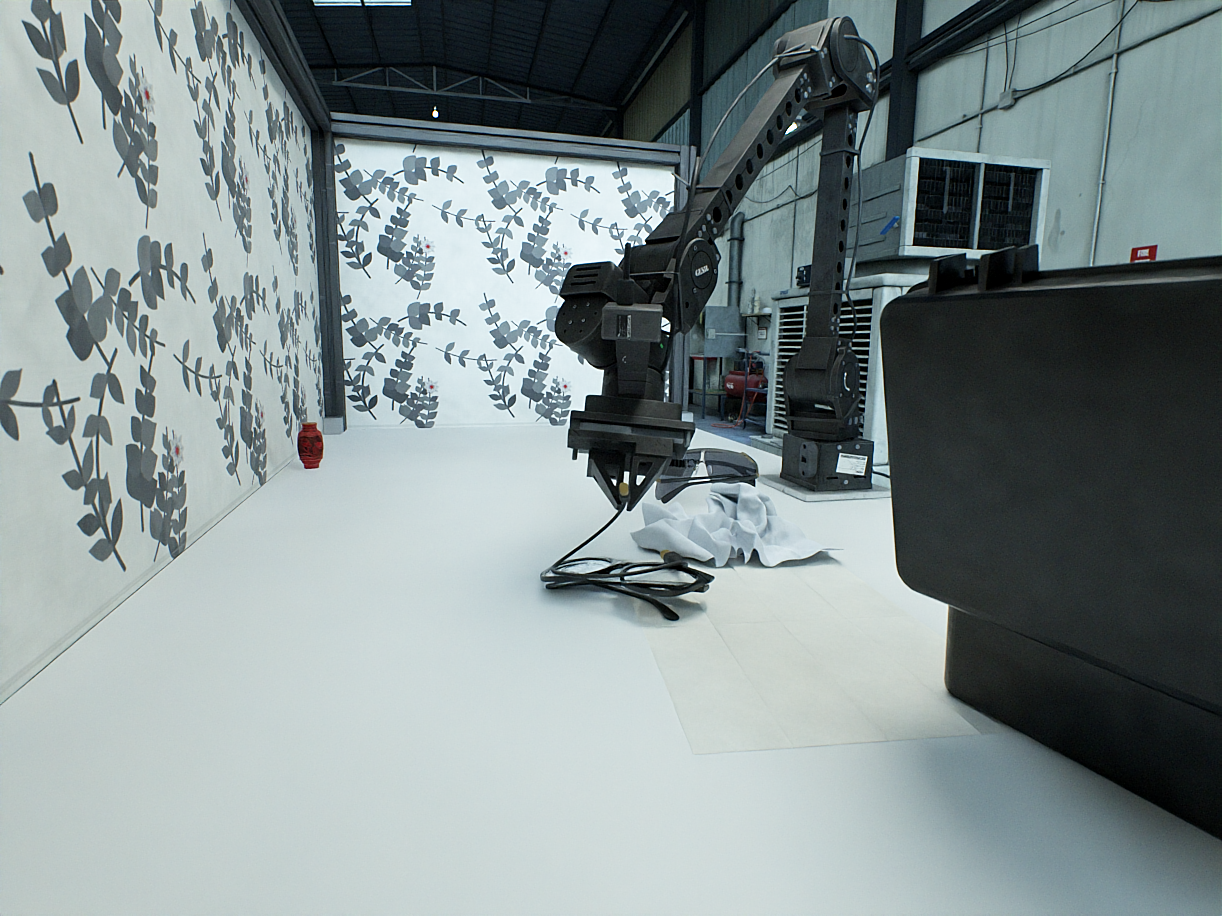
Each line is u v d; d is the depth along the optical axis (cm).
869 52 585.4
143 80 56.4
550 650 43.6
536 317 156.0
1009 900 24.2
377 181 142.8
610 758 32.3
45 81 41.9
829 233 85.5
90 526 46.1
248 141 88.7
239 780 30.2
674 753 32.8
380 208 143.8
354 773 30.9
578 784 30.4
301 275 122.2
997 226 334.0
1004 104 436.8
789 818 28.3
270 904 23.6
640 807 28.9
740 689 38.9
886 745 33.6
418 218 146.1
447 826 27.6
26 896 23.7
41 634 40.1
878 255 324.3
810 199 689.2
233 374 79.7
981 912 23.7
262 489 88.8
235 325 81.0
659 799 29.4
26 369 39.3
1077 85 389.6
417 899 23.9
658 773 31.2
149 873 24.9
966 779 31.0
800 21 697.6
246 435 84.5
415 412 152.2
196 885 24.4
